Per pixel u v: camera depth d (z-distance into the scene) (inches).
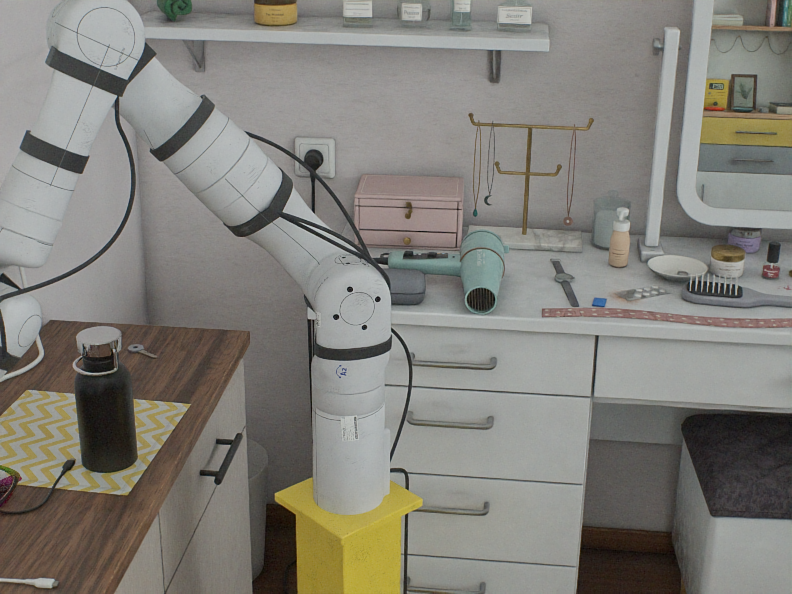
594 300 82.20
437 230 91.02
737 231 91.55
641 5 89.82
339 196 98.04
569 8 90.47
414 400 83.39
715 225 88.52
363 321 55.56
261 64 94.62
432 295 83.04
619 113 93.03
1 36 71.85
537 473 84.51
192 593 69.11
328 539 59.84
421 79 93.70
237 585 81.04
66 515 57.93
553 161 95.02
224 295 102.51
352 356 56.00
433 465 85.17
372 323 55.80
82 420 60.75
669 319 79.46
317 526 58.88
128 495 59.70
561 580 87.63
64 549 55.26
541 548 86.79
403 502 60.55
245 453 81.37
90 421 60.48
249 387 105.60
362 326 55.65
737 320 79.47
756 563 86.15
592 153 94.45
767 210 87.86
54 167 48.20
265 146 97.12
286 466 108.22
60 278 49.30
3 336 47.69
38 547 55.39
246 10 93.15
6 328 47.98
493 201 96.79
